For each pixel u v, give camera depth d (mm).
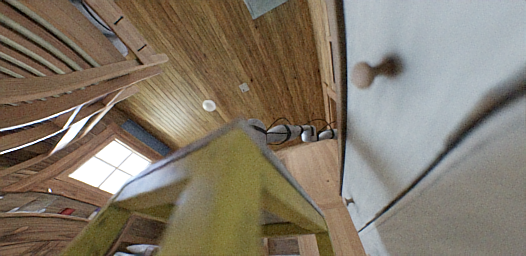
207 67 1497
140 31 1199
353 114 232
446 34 62
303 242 1180
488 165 63
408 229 152
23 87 303
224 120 2077
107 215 149
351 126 258
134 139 1998
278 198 109
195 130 2242
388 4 88
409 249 158
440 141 86
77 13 454
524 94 51
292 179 170
